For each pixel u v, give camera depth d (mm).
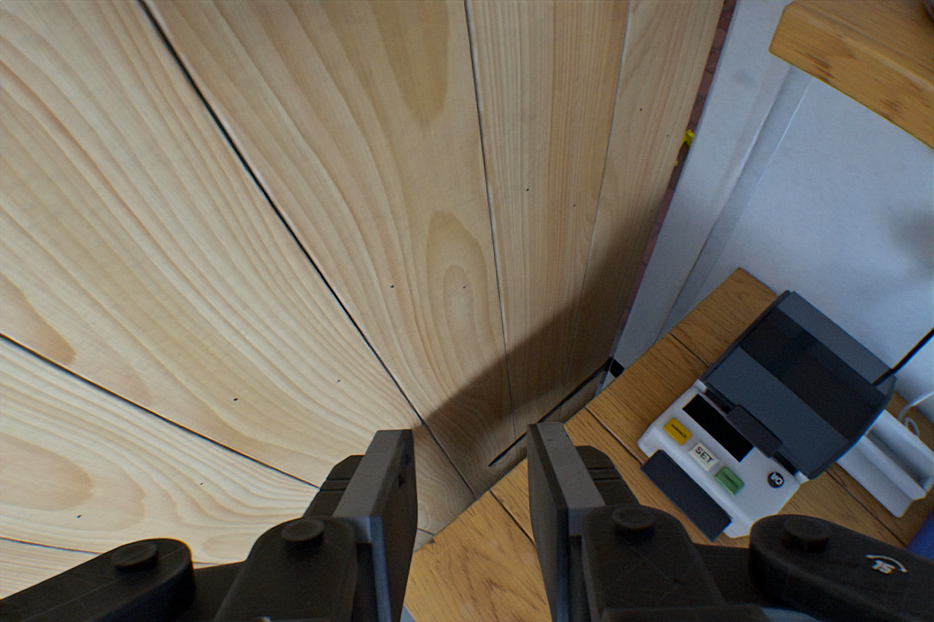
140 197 207
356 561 59
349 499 71
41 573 325
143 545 54
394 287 381
